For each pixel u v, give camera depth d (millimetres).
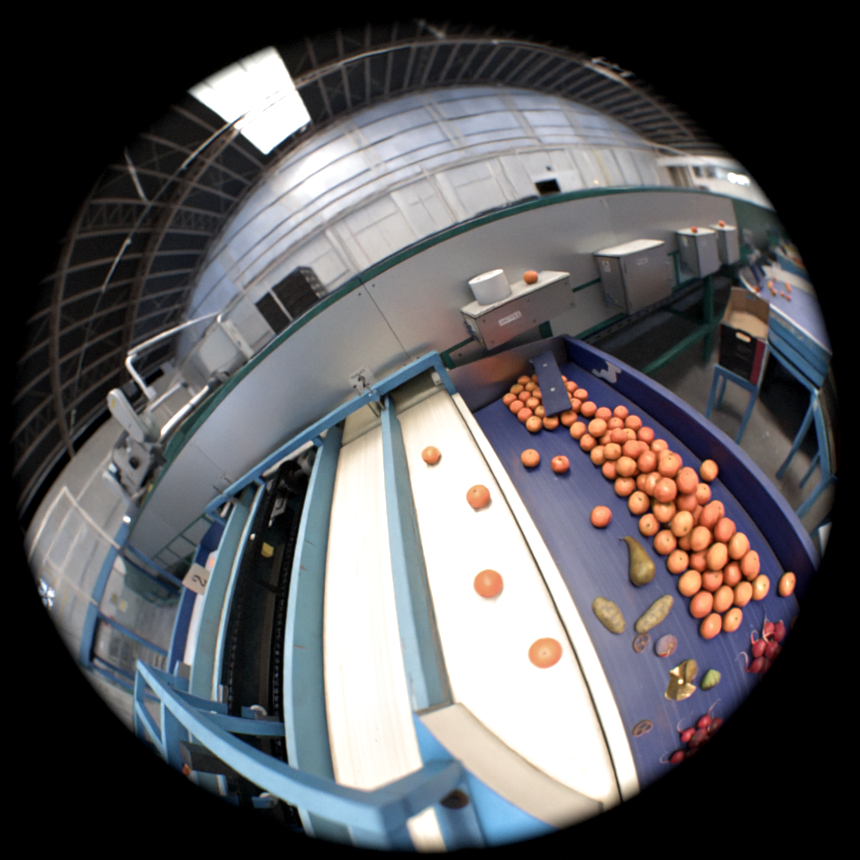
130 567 1808
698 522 314
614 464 539
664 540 346
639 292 753
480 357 1052
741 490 260
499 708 247
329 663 429
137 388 967
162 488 1128
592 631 344
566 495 610
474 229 736
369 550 654
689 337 1156
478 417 1028
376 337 933
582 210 678
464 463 721
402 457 823
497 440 886
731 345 563
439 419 935
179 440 977
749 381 527
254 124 2941
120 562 2067
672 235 683
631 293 757
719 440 324
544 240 771
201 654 474
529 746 164
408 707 301
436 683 291
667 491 356
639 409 638
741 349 505
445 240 755
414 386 1230
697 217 543
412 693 261
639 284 731
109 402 765
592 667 232
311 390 1006
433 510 655
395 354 986
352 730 274
